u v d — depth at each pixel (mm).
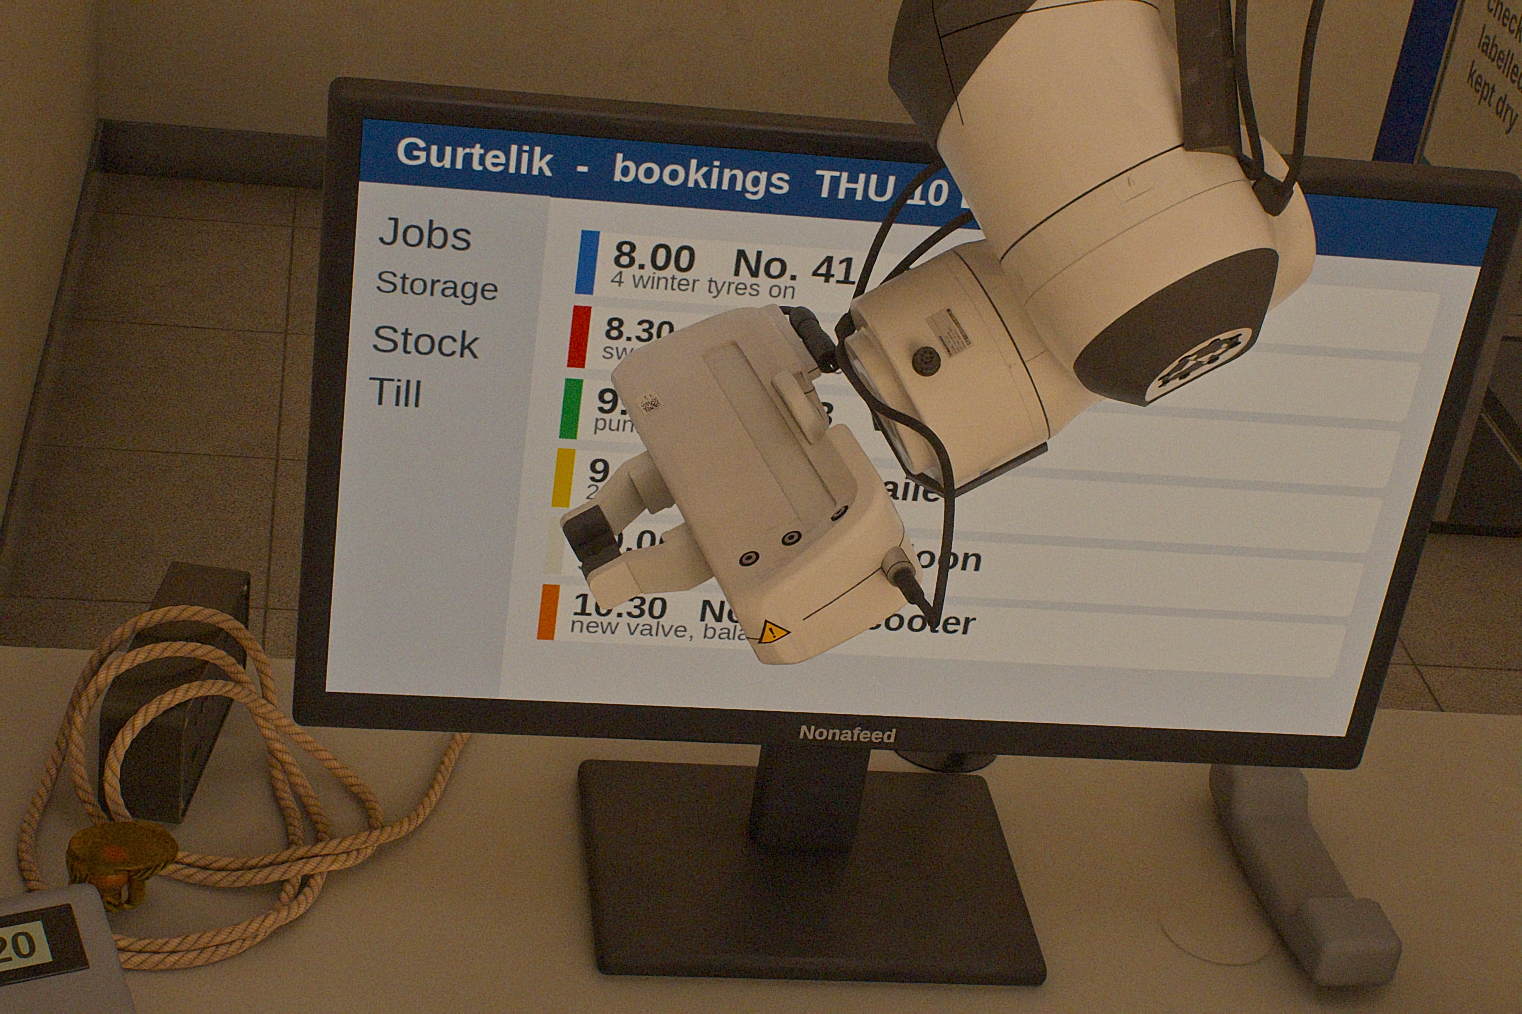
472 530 1246
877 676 1314
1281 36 4006
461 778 1461
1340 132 4096
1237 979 1401
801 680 1310
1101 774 1548
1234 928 1439
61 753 1403
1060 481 1271
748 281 1199
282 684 1515
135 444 3222
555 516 1247
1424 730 1637
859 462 1037
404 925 1348
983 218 1016
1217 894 1463
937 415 1064
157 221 3764
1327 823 1536
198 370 3404
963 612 1302
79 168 3587
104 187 3837
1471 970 1436
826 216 1188
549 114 1151
